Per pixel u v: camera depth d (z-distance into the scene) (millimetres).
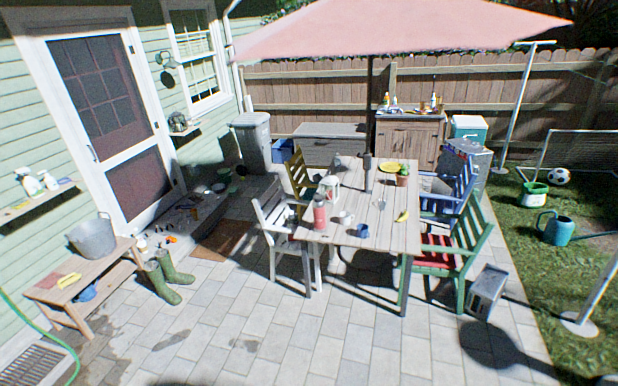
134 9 3150
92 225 2747
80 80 2688
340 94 4853
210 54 4469
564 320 2301
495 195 3818
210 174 4671
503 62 4012
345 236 2241
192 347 2366
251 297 2742
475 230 2118
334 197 2585
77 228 2661
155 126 3534
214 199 3972
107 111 2962
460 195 2692
